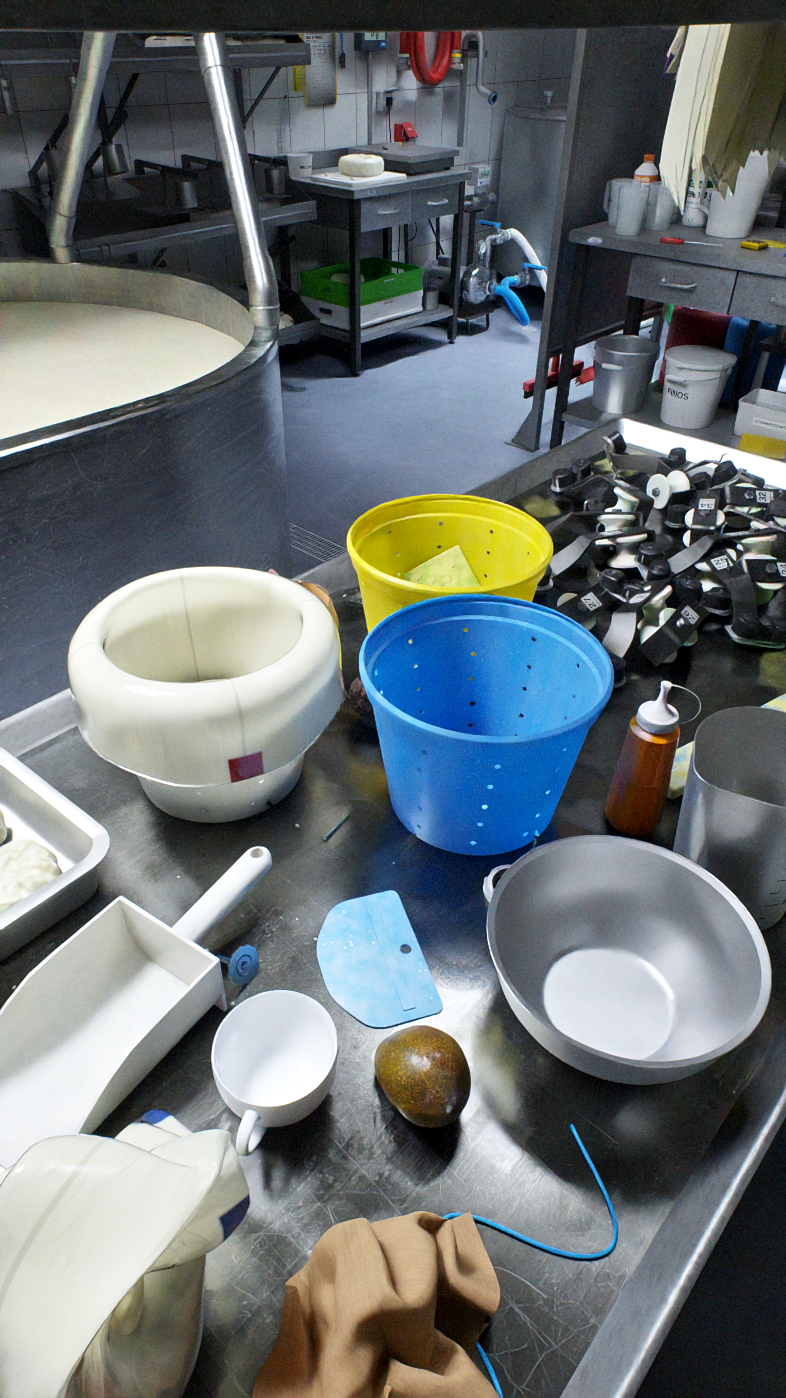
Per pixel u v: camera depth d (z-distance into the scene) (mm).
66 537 1876
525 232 5496
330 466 3866
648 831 987
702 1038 776
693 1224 661
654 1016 818
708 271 3199
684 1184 704
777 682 1240
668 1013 820
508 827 937
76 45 3611
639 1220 683
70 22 324
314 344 5273
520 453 4010
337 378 4794
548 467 1784
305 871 950
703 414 3683
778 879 837
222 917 844
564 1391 600
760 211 5387
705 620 1366
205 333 2755
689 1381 1299
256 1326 625
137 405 1906
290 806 1028
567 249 3622
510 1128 735
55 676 2007
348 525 3422
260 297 2351
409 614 1011
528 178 5336
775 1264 1419
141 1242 533
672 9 581
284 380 4754
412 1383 571
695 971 830
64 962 789
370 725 1140
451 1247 622
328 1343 592
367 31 419
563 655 1006
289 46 3950
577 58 3165
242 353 2207
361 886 935
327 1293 606
